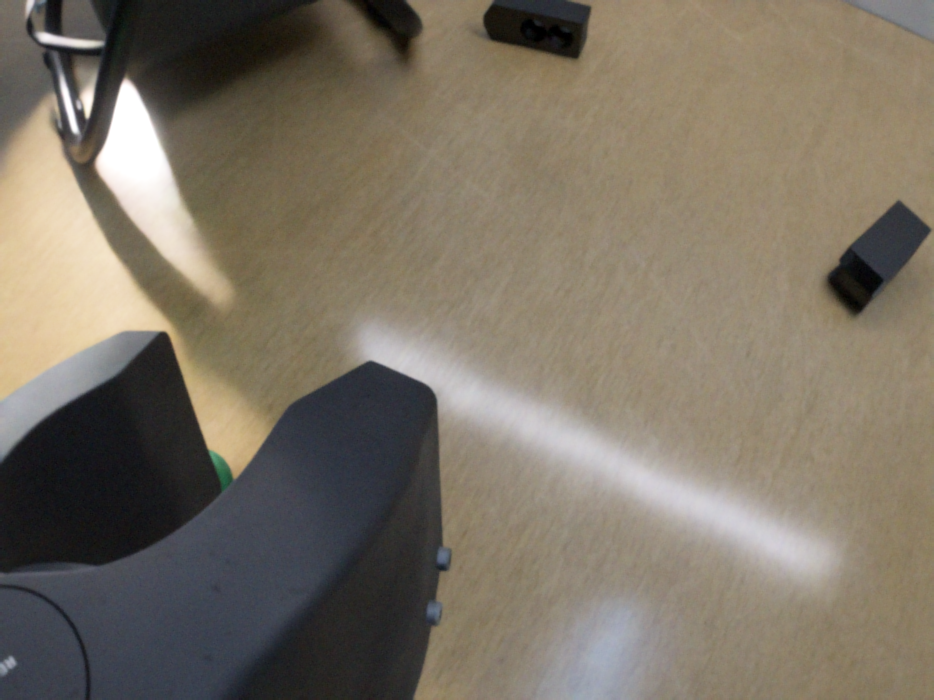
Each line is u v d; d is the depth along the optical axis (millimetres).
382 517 96
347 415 116
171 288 348
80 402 115
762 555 269
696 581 265
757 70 458
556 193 383
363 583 92
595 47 466
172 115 430
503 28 457
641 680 243
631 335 331
